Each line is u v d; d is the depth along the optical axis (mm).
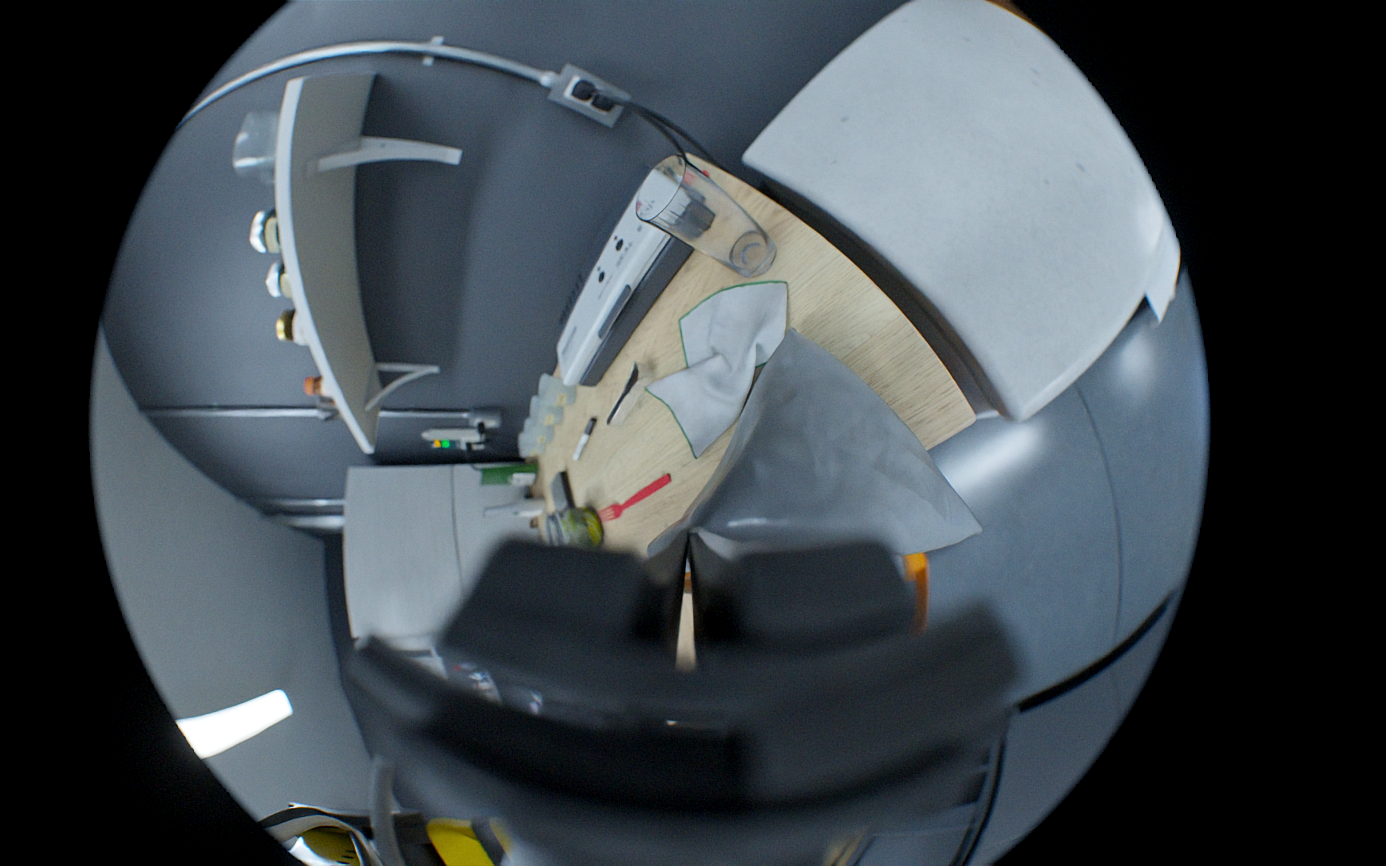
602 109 224
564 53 163
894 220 171
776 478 121
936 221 137
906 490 107
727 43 171
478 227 373
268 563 639
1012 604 314
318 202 130
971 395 193
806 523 106
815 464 123
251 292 166
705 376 283
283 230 97
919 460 117
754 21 125
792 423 144
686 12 120
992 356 122
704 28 147
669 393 366
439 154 229
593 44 159
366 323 410
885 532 102
